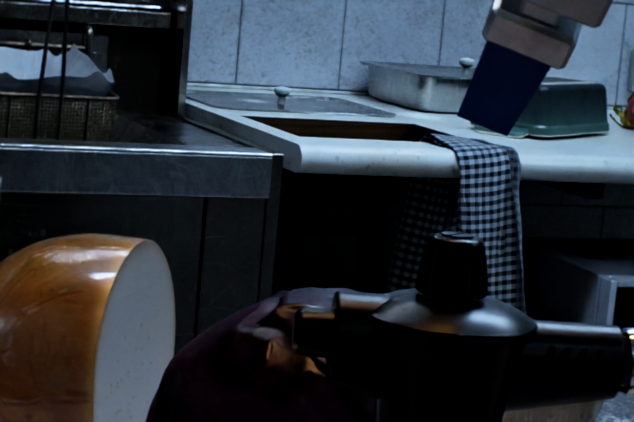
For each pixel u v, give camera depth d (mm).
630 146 2628
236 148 2258
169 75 2656
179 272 2222
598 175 2429
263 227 2263
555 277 2646
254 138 2396
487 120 505
